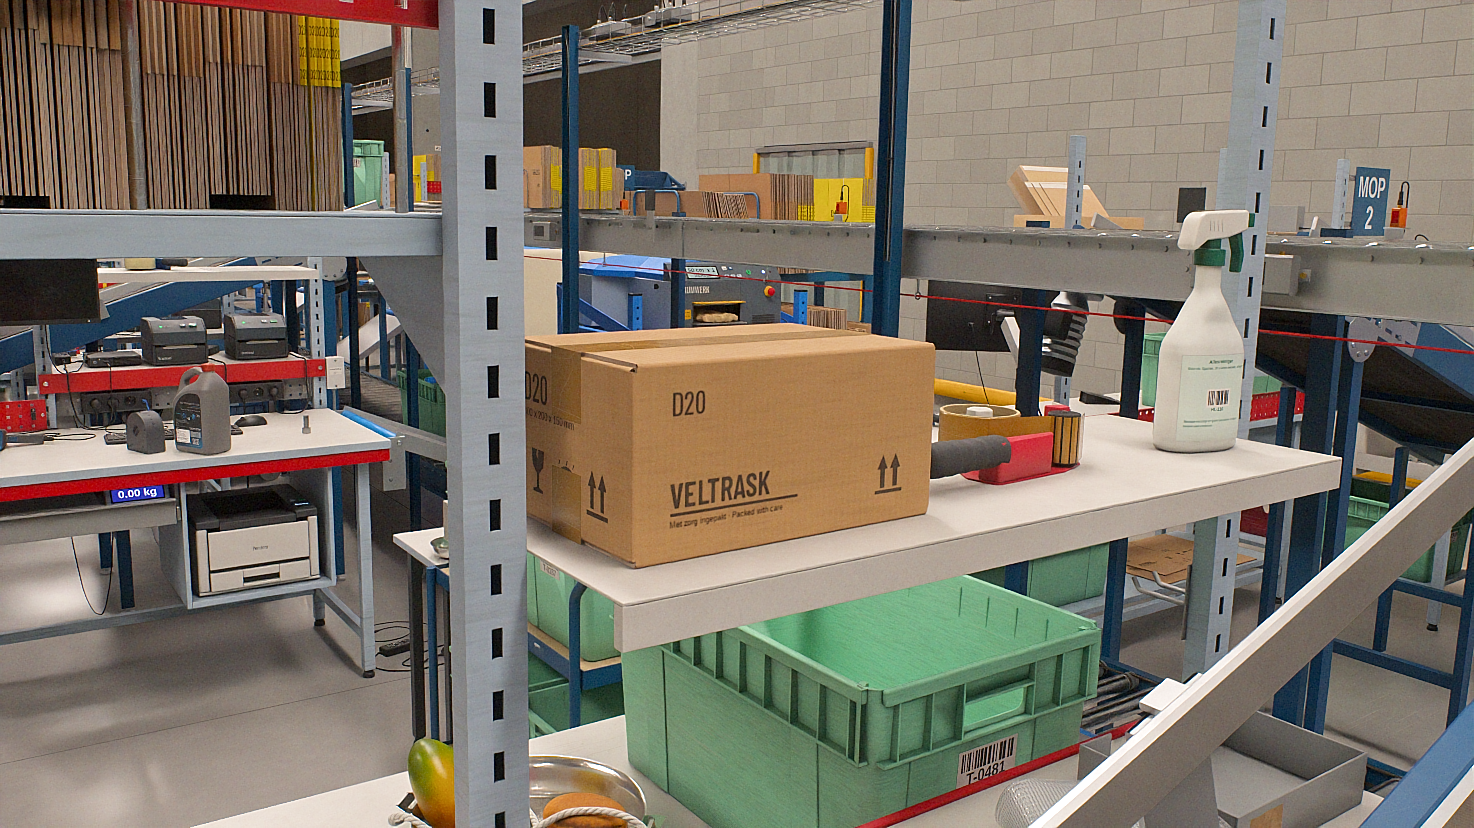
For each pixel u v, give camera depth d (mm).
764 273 5731
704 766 1565
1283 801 1162
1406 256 1786
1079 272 2296
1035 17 9150
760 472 892
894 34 2596
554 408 914
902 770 1297
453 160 812
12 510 3577
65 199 721
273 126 917
